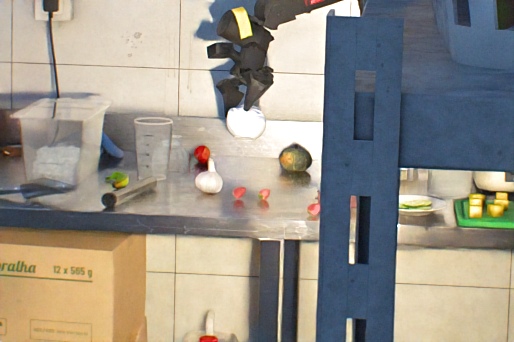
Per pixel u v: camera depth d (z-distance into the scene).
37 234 3.360
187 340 3.475
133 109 3.630
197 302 3.682
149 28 3.601
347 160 0.597
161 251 3.671
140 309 3.483
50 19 3.564
